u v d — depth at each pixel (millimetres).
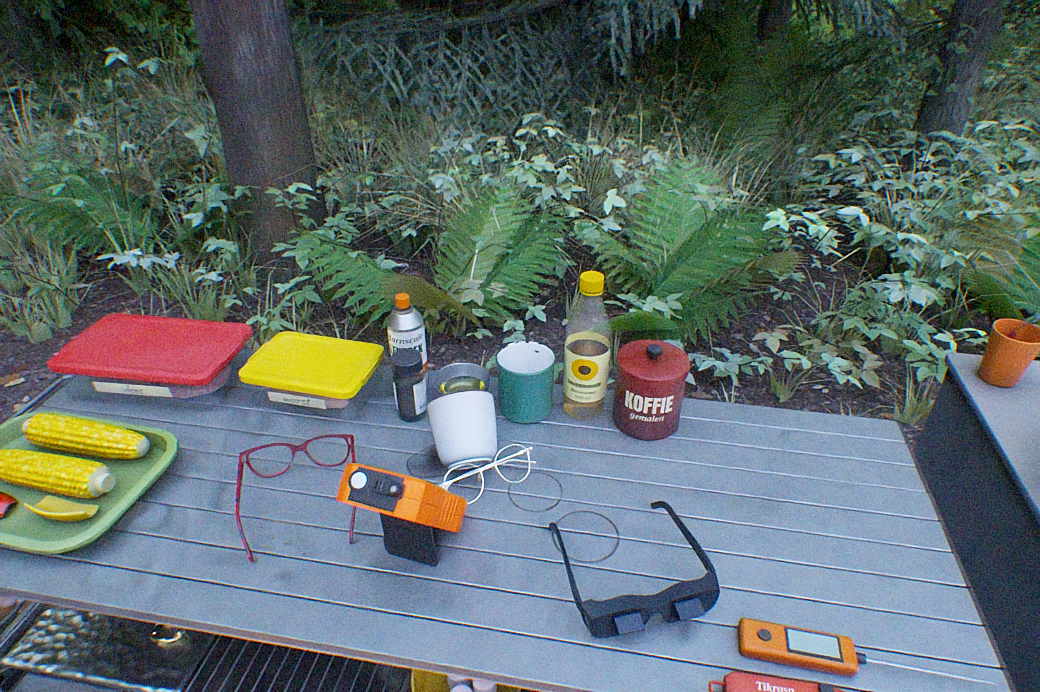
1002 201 2786
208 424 973
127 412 995
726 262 2362
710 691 635
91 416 988
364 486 653
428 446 934
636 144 3981
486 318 2691
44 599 743
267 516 830
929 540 799
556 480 880
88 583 749
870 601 731
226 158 2764
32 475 836
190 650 938
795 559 776
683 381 909
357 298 2386
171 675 908
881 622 709
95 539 787
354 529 813
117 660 925
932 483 1112
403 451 927
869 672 664
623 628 670
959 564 770
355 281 2427
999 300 2508
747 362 2302
